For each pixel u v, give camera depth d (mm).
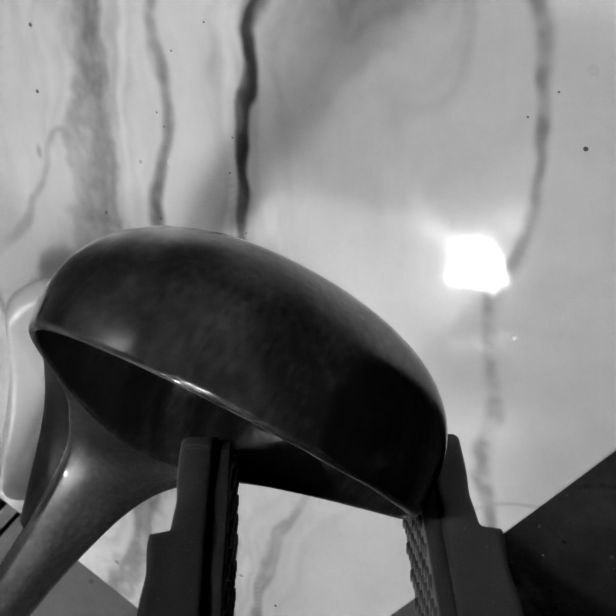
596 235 356
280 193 400
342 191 389
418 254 389
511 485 430
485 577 194
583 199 351
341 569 500
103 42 396
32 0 399
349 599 509
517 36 331
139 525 546
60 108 422
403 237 388
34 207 457
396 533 472
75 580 1371
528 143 349
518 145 351
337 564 499
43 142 435
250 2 363
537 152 349
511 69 338
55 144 433
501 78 341
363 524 477
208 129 398
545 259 369
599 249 358
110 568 579
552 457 413
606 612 1707
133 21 386
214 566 197
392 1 342
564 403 398
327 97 370
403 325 409
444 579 195
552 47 328
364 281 406
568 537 1655
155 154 415
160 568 196
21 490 504
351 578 500
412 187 376
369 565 490
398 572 485
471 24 335
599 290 367
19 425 476
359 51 356
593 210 352
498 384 406
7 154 447
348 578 501
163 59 390
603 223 353
